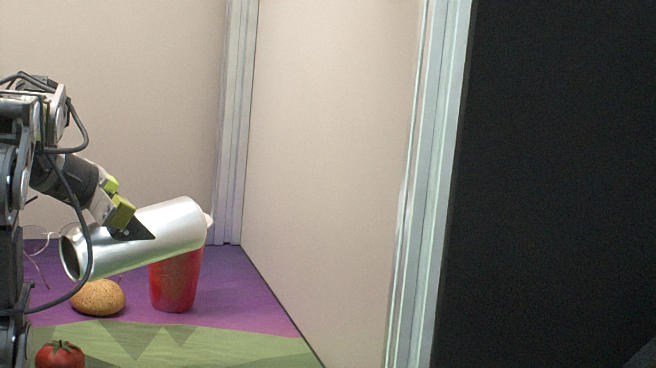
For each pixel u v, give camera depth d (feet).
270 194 7.659
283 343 7.071
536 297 9.547
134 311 7.260
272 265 7.632
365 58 6.371
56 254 7.837
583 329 9.696
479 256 9.368
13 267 5.489
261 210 7.809
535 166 9.284
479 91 9.054
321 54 6.905
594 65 9.187
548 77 9.136
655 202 9.558
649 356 9.740
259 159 7.838
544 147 9.262
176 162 8.095
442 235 5.586
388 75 6.124
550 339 9.658
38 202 7.958
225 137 7.987
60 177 5.867
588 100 9.244
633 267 9.654
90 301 7.136
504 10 8.945
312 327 7.043
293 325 7.270
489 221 9.316
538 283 9.522
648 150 9.441
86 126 7.910
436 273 5.624
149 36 7.861
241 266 7.906
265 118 7.735
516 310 9.539
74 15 7.728
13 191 5.267
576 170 9.360
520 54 9.049
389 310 5.733
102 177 6.246
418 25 5.453
